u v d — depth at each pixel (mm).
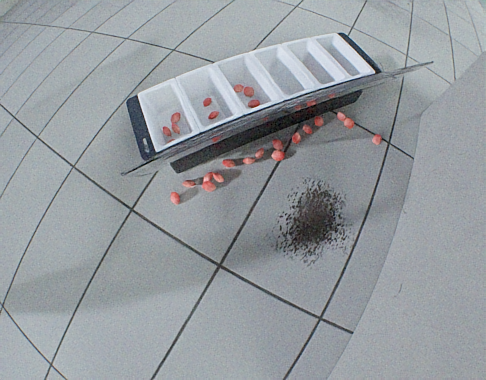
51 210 399
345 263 372
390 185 414
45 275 358
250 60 379
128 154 433
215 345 334
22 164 433
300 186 413
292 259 376
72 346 320
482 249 170
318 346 331
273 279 366
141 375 313
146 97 367
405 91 491
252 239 386
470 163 239
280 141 427
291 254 378
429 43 575
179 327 342
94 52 541
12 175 424
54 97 493
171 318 346
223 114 423
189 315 348
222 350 331
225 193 409
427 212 307
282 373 318
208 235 388
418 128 457
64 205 402
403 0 671
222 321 346
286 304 354
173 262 374
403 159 432
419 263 271
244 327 343
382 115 464
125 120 458
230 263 374
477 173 219
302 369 320
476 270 167
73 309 342
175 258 376
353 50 395
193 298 357
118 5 627
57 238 382
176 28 556
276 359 326
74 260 370
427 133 403
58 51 561
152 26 565
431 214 294
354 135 446
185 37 540
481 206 195
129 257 375
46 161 433
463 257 194
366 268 369
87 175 421
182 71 498
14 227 386
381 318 287
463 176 247
